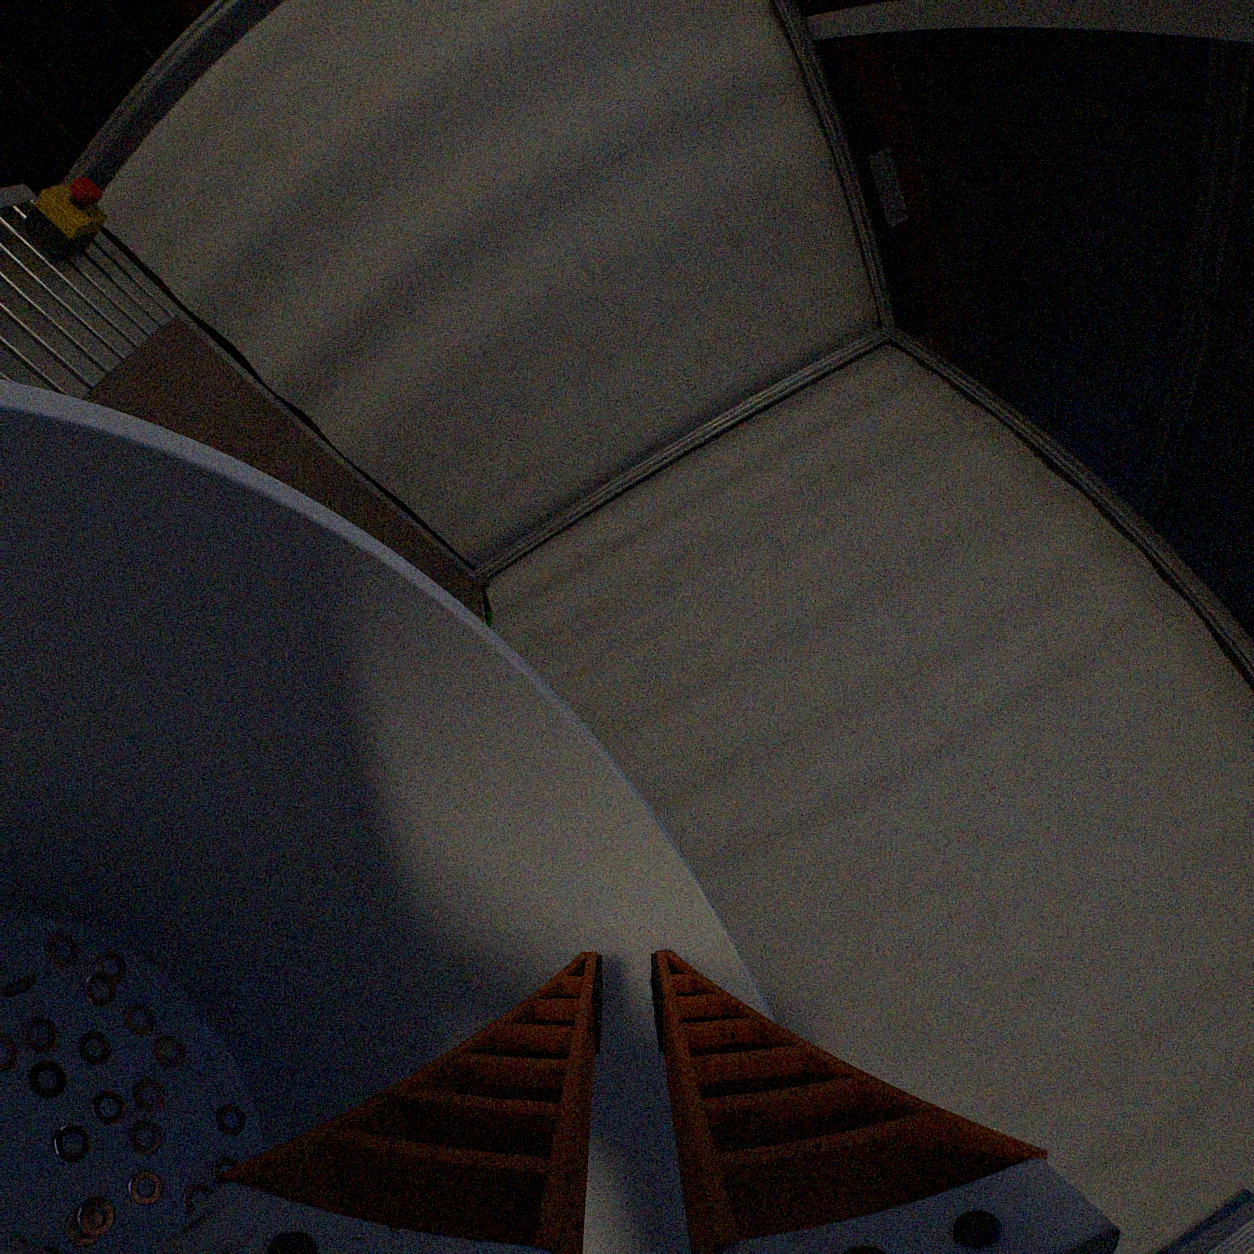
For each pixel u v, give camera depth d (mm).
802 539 759
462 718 149
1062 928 387
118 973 192
